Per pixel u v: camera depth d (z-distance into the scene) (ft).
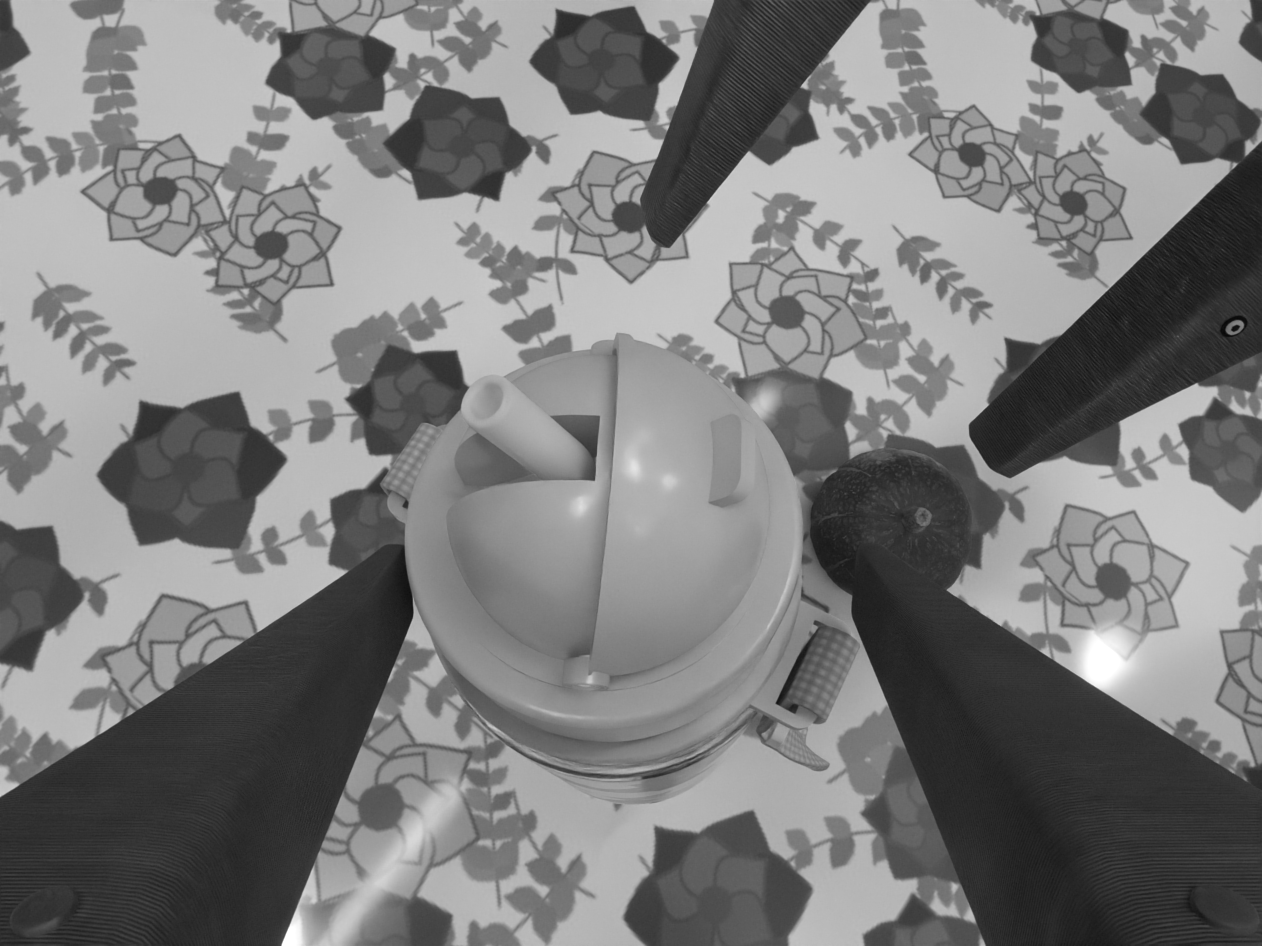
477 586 0.401
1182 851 0.244
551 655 0.425
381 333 1.472
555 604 0.379
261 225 1.502
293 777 0.313
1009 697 0.321
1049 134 1.718
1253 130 1.772
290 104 1.569
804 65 0.354
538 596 0.379
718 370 1.516
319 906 1.239
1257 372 1.623
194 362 1.427
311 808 0.330
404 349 1.469
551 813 1.302
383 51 1.617
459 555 0.405
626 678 0.424
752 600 0.436
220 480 1.381
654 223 0.398
